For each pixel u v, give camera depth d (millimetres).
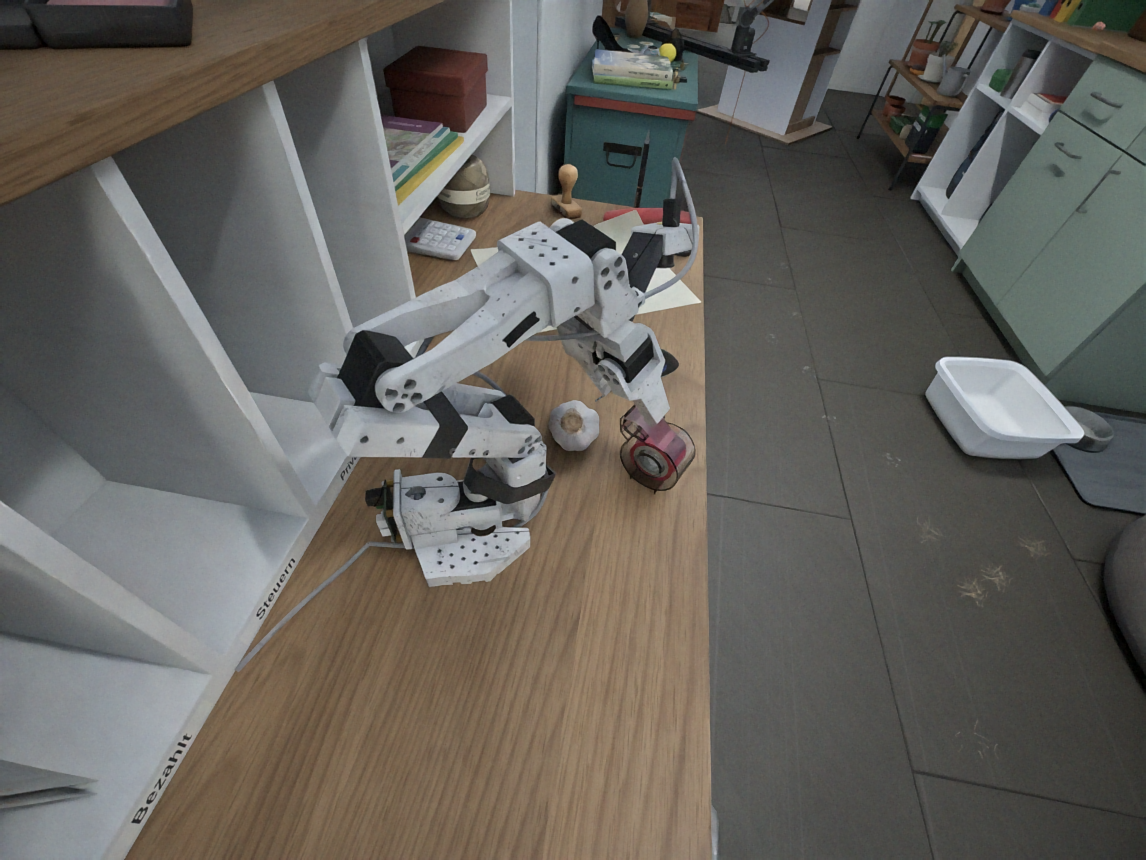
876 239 2566
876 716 1063
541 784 322
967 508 1451
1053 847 935
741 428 1597
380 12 372
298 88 399
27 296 269
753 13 2145
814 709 1063
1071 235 1750
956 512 1438
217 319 432
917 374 1849
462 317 281
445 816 308
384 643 372
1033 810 972
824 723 1046
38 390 336
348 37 340
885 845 918
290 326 424
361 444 248
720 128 3553
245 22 293
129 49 242
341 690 349
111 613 251
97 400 333
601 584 416
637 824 312
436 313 273
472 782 320
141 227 231
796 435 1596
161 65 230
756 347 1886
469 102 651
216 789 308
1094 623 1241
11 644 333
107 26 235
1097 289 1618
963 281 2343
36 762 293
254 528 402
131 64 228
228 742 325
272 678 351
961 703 1092
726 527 1348
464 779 321
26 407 354
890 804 961
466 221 812
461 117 640
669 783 328
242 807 304
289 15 313
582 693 360
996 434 1465
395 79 614
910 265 2411
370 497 369
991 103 2565
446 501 371
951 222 2582
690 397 575
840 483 1479
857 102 4282
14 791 247
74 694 317
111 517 399
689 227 349
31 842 270
